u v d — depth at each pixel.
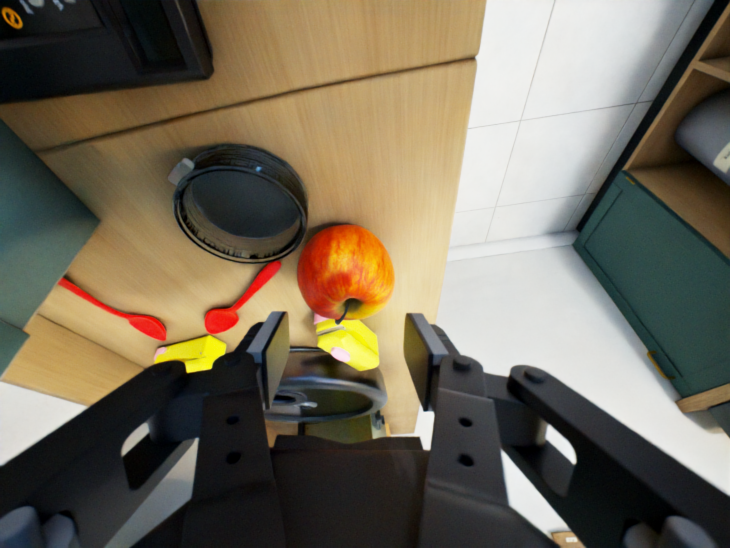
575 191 1.342
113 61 0.112
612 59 0.913
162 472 0.071
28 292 0.158
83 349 0.357
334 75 0.144
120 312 0.300
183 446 0.078
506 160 1.204
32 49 0.107
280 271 0.267
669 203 0.982
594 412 0.063
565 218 1.480
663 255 1.007
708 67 0.799
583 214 1.461
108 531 0.057
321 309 0.195
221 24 0.125
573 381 1.099
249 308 0.316
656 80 0.964
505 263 1.501
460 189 1.316
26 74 0.114
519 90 0.986
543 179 1.284
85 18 0.103
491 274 1.474
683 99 0.911
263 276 0.262
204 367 0.336
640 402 1.014
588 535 0.056
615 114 1.057
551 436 1.002
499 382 0.082
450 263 1.562
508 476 0.954
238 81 0.144
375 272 0.188
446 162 0.185
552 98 1.009
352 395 0.429
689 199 0.978
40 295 0.164
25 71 0.113
